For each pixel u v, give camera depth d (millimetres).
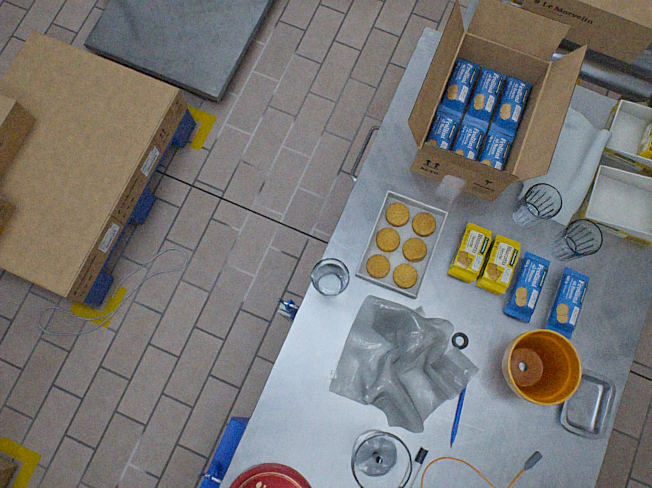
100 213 1838
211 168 2182
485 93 1253
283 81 2273
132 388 1985
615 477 1927
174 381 1992
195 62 2190
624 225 1244
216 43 2211
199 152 2198
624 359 1178
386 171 1273
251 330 2037
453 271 1181
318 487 1114
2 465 1856
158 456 1932
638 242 1228
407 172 1273
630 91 1346
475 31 1208
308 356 1174
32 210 1839
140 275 2081
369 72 2286
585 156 1244
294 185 2169
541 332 1073
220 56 2197
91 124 1912
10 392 1977
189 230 2123
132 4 2250
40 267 1794
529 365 1161
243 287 2073
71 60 1970
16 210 1838
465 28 1376
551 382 1114
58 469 1918
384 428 1142
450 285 1212
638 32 1247
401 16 2350
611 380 1140
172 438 1946
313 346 1179
